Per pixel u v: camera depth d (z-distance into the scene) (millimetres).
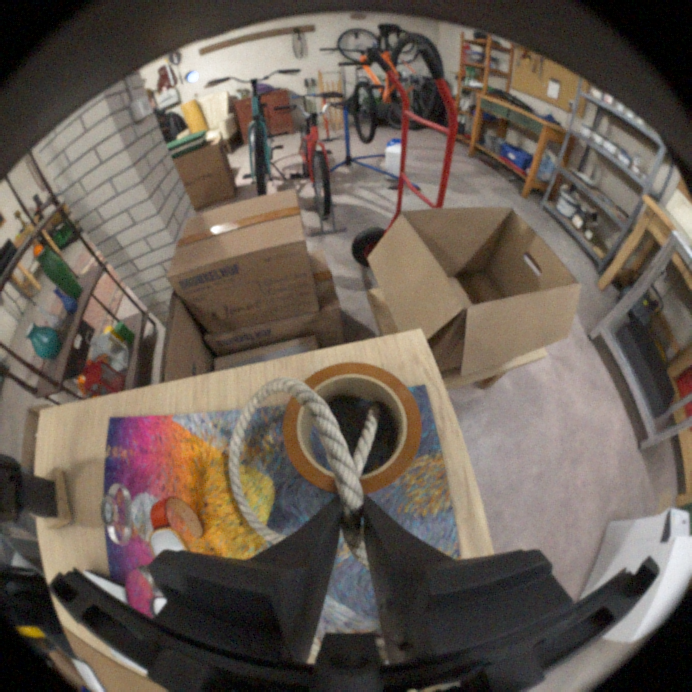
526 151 1949
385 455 219
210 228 706
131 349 1151
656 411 642
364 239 1258
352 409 243
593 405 918
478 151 2581
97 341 933
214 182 1885
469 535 175
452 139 534
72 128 320
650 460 655
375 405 230
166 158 790
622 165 720
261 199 765
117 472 215
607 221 1322
